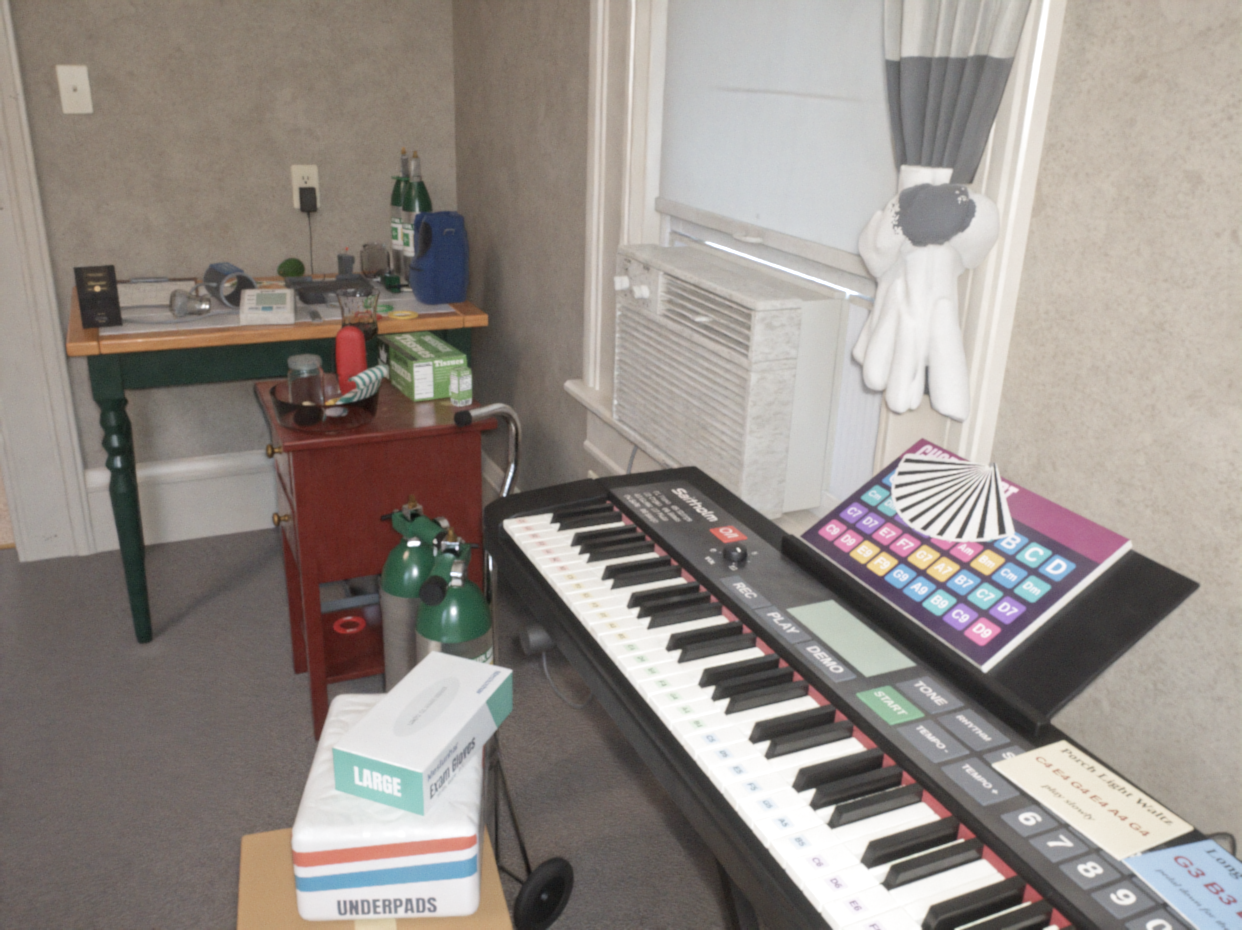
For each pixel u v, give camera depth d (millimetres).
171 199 2766
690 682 992
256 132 2795
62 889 1797
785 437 1557
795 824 813
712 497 1373
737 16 1657
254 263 2904
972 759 869
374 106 2895
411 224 2797
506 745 2207
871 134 1397
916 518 1152
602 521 1317
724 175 1748
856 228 1449
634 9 1886
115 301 2324
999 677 968
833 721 944
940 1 1069
